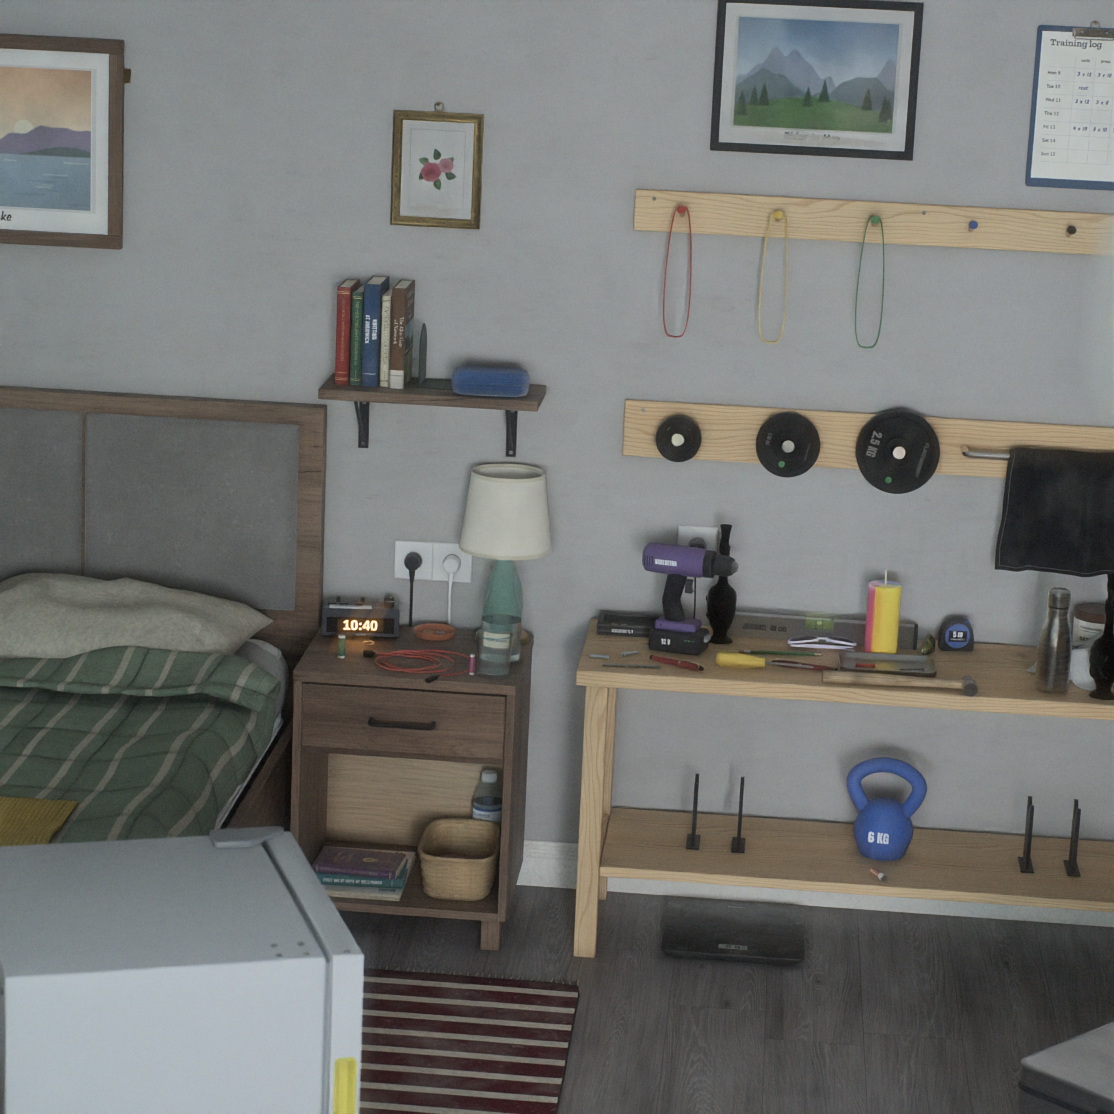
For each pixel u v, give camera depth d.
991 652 6.139
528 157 6.081
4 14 6.110
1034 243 6.009
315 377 6.229
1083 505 6.042
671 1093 5.385
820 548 6.216
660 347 6.148
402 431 6.239
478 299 6.159
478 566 6.293
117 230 6.172
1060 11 5.916
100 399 6.237
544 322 6.157
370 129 6.097
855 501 6.186
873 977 5.989
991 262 6.045
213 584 6.278
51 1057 3.603
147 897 3.852
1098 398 6.090
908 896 5.939
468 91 6.060
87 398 6.239
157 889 3.883
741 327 6.123
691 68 6.009
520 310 6.156
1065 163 5.979
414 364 6.203
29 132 6.152
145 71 6.111
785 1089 5.425
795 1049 5.609
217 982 3.641
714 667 5.934
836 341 6.111
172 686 5.677
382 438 6.246
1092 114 5.952
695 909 6.263
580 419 6.198
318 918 3.804
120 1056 3.628
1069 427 6.090
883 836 6.049
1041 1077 4.365
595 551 6.262
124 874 3.933
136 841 4.064
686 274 6.107
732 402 6.161
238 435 6.201
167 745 5.341
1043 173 5.987
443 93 6.066
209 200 6.161
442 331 6.181
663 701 6.325
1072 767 6.277
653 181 6.069
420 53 6.051
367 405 6.227
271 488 6.216
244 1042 3.670
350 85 6.079
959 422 6.108
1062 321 6.060
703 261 6.098
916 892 5.935
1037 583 6.192
